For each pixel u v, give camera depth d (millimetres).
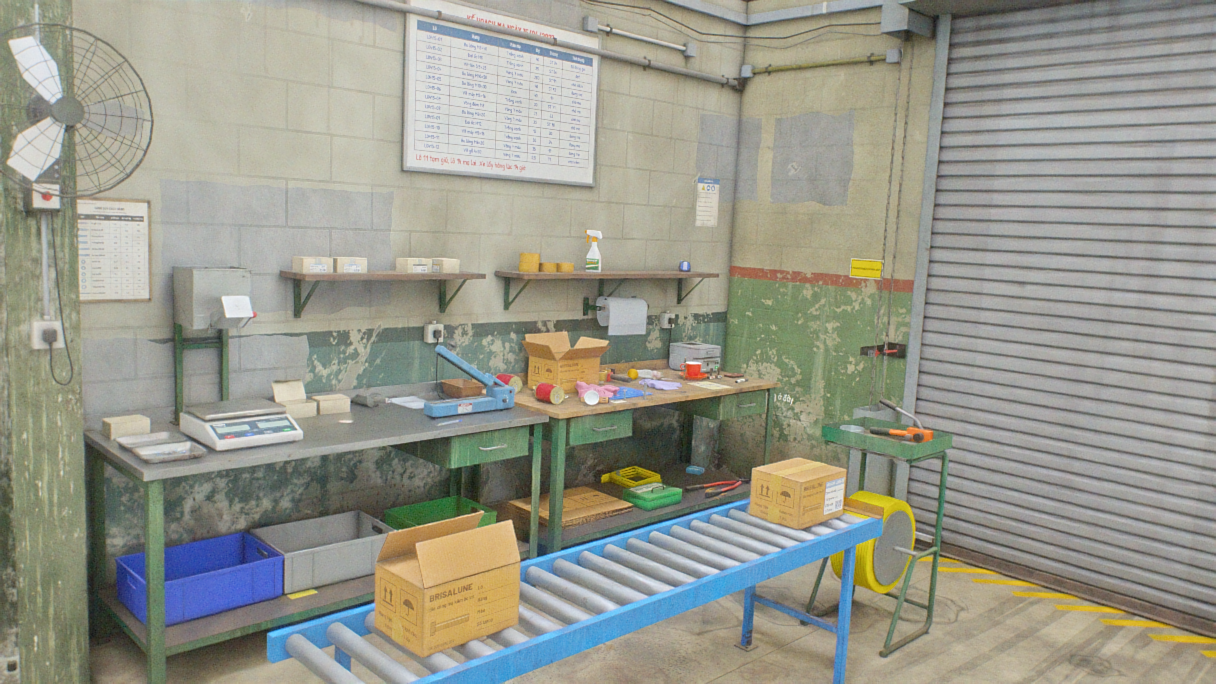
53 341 2866
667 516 4825
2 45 2734
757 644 3779
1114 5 4222
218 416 3314
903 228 5091
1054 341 4493
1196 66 4004
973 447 4814
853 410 5379
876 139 5178
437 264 4248
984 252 4730
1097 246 4330
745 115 5819
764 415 5841
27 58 2547
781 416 5748
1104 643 3952
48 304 2879
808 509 3345
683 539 3243
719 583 2819
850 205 5319
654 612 2620
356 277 3864
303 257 3793
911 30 4730
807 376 5594
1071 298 4426
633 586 2810
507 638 2371
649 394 4734
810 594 4332
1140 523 4272
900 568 3935
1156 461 4212
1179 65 4050
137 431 3386
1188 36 4028
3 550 3289
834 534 3273
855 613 4139
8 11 2734
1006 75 4588
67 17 2841
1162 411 4186
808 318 5566
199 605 3296
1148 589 4264
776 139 5661
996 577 4672
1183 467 4132
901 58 4830
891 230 5143
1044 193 4503
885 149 5142
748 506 3593
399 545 2359
